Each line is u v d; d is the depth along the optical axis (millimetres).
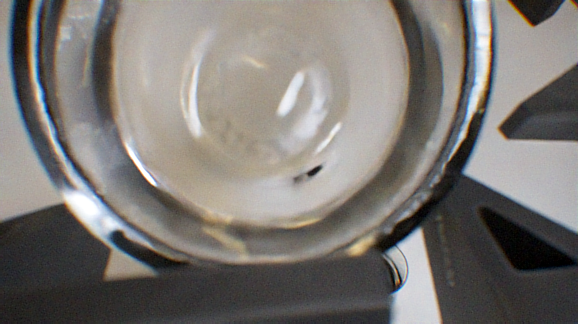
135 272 442
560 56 622
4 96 523
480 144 544
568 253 79
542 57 618
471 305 84
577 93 95
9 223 86
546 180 528
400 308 446
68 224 90
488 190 94
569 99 96
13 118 510
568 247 80
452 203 92
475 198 92
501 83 591
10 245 72
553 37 638
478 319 82
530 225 85
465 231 85
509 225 87
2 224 86
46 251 81
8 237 76
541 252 84
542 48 626
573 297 72
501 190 517
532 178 527
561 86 96
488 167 530
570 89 95
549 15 147
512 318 70
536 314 70
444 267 97
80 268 93
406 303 449
